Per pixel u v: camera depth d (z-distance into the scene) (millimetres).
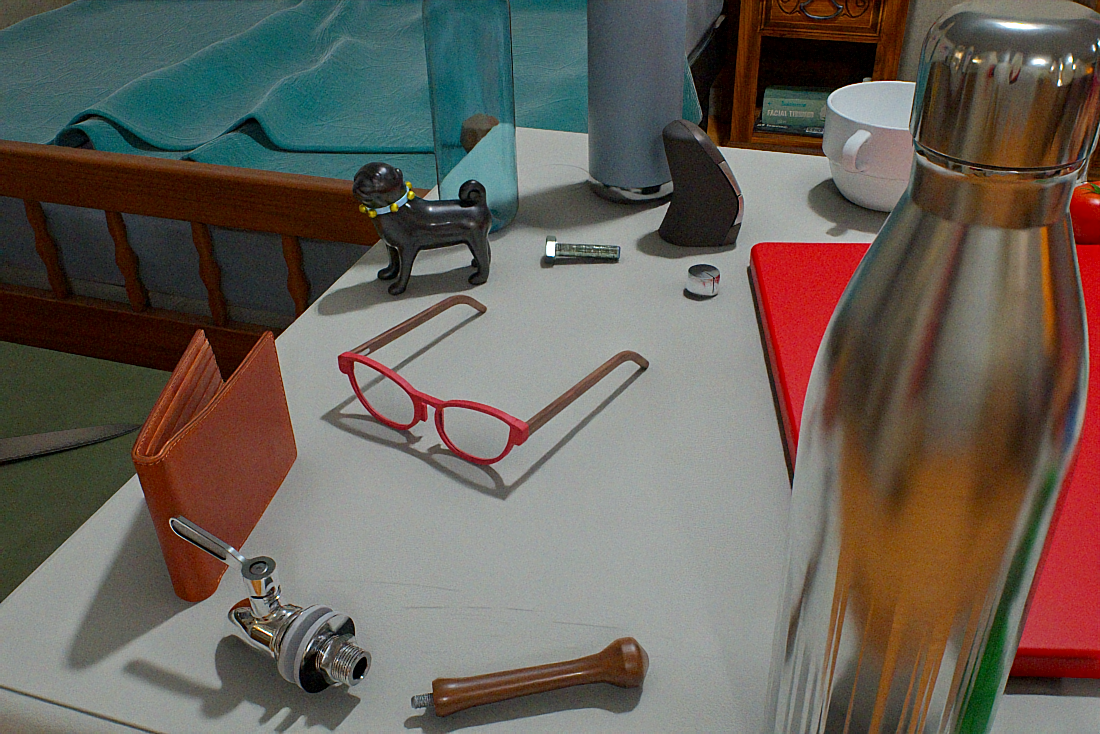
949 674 319
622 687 444
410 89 1808
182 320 1523
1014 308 260
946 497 280
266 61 1942
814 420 307
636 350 683
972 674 321
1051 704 439
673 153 775
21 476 1211
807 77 2943
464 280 770
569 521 543
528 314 726
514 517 546
